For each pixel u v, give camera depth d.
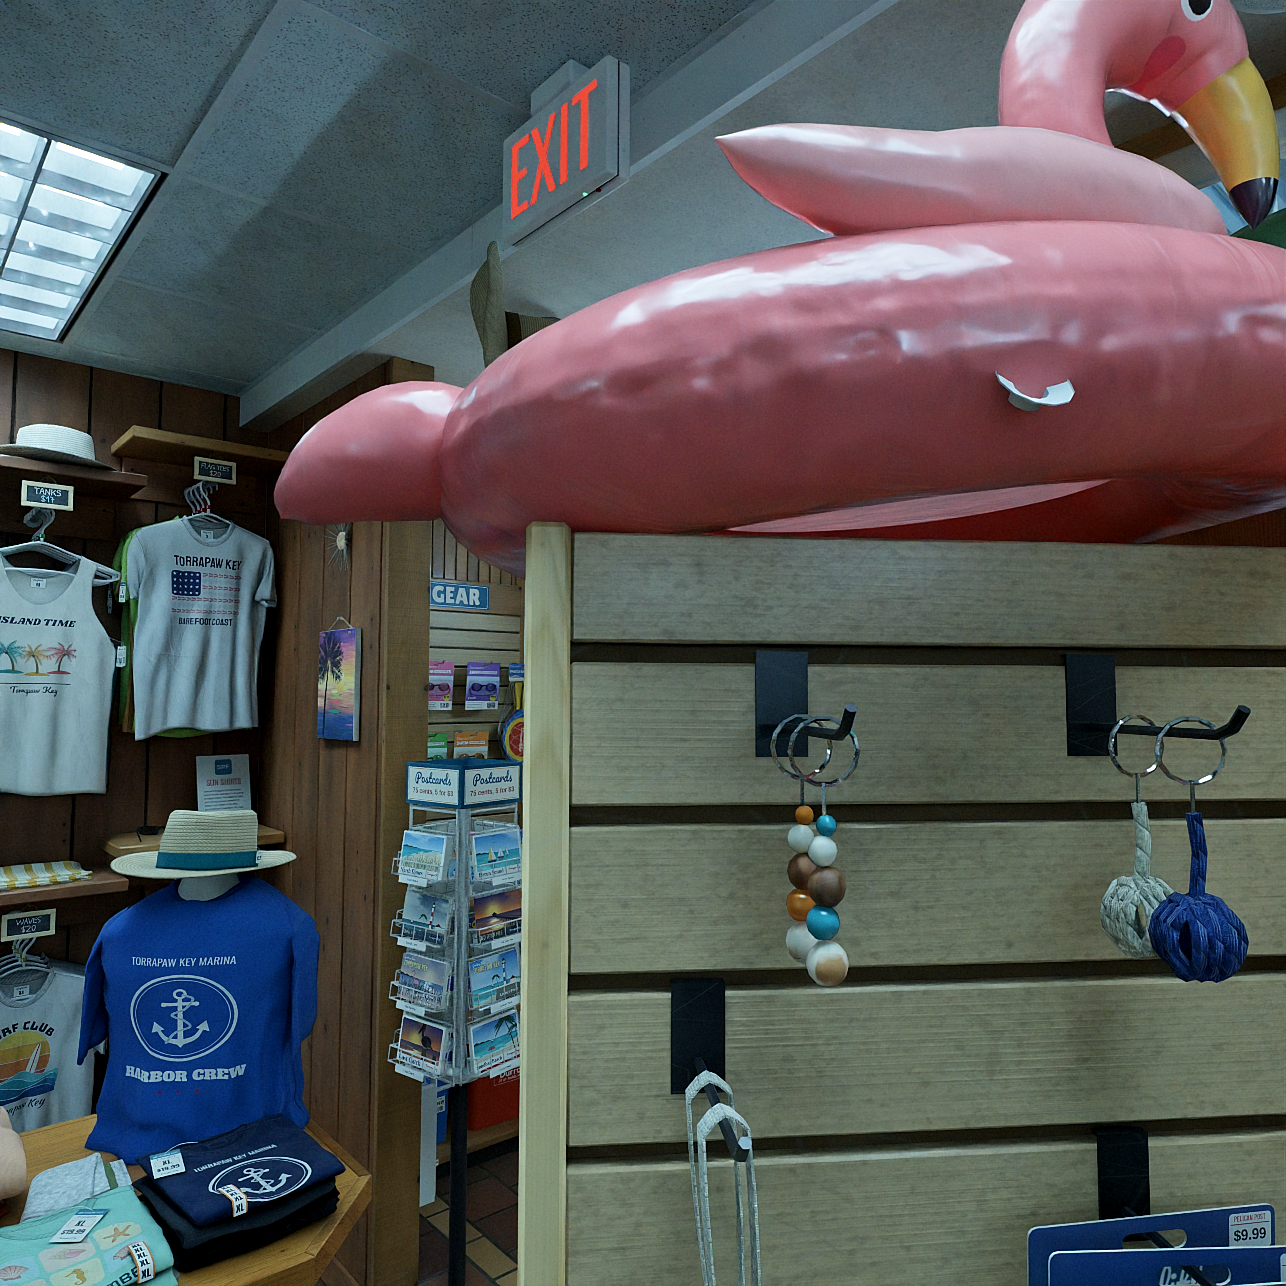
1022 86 0.617
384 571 2.528
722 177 1.656
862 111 1.467
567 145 1.504
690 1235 0.416
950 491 0.409
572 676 0.426
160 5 1.398
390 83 1.575
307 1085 2.776
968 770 0.442
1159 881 0.407
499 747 3.784
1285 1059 0.450
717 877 0.427
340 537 2.702
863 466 0.377
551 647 0.422
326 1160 1.525
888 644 0.444
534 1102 0.409
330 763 2.750
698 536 0.436
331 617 2.792
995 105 1.451
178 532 2.863
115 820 2.924
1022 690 0.447
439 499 0.489
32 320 2.673
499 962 2.189
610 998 0.419
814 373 0.356
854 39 1.306
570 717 0.426
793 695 0.434
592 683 0.427
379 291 2.380
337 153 1.780
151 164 1.814
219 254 2.192
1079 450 0.383
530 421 0.405
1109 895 0.412
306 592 2.953
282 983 1.770
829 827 0.362
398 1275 2.428
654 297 0.385
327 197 1.938
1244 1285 0.366
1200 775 0.454
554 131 1.534
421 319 2.290
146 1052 1.701
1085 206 0.390
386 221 2.037
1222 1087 0.445
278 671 3.113
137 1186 1.527
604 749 0.425
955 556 0.448
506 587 3.883
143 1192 1.502
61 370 2.882
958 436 0.368
